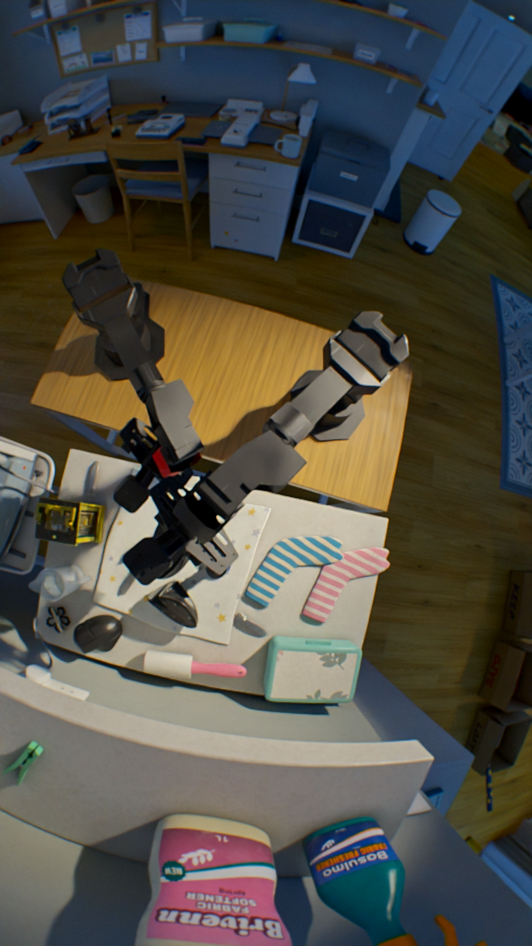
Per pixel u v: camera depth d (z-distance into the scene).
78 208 1.708
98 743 0.217
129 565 0.365
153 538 0.381
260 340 0.895
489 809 1.083
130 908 0.121
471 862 0.191
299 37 0.608
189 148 1.025
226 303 0.899
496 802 1.514
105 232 1.701
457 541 1.703
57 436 1.526
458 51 0.713
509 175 2.493
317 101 1.015
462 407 1.813
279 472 0.368
